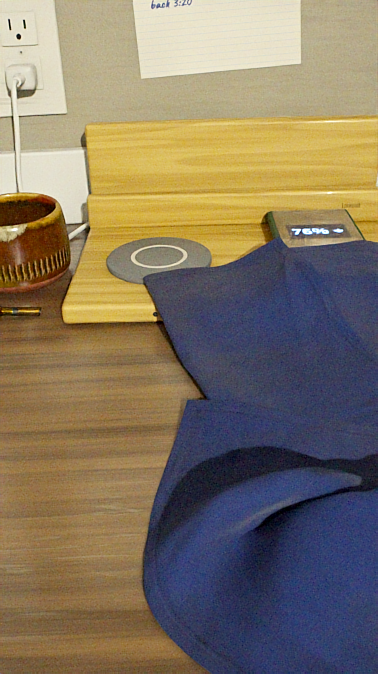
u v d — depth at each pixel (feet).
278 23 1.938
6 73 1.892
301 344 1.466
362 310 1.509
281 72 2.016
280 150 1.958
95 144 1.956
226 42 1.960
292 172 1.992
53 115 2.055
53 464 1.170
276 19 1.932
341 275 1.525
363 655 0.828
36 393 1.360
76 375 1.412
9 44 1.922
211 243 1.859
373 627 0.854
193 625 0.873
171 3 1.899
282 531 0.939
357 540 0.897
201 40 1.954
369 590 0.879
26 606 0.915
